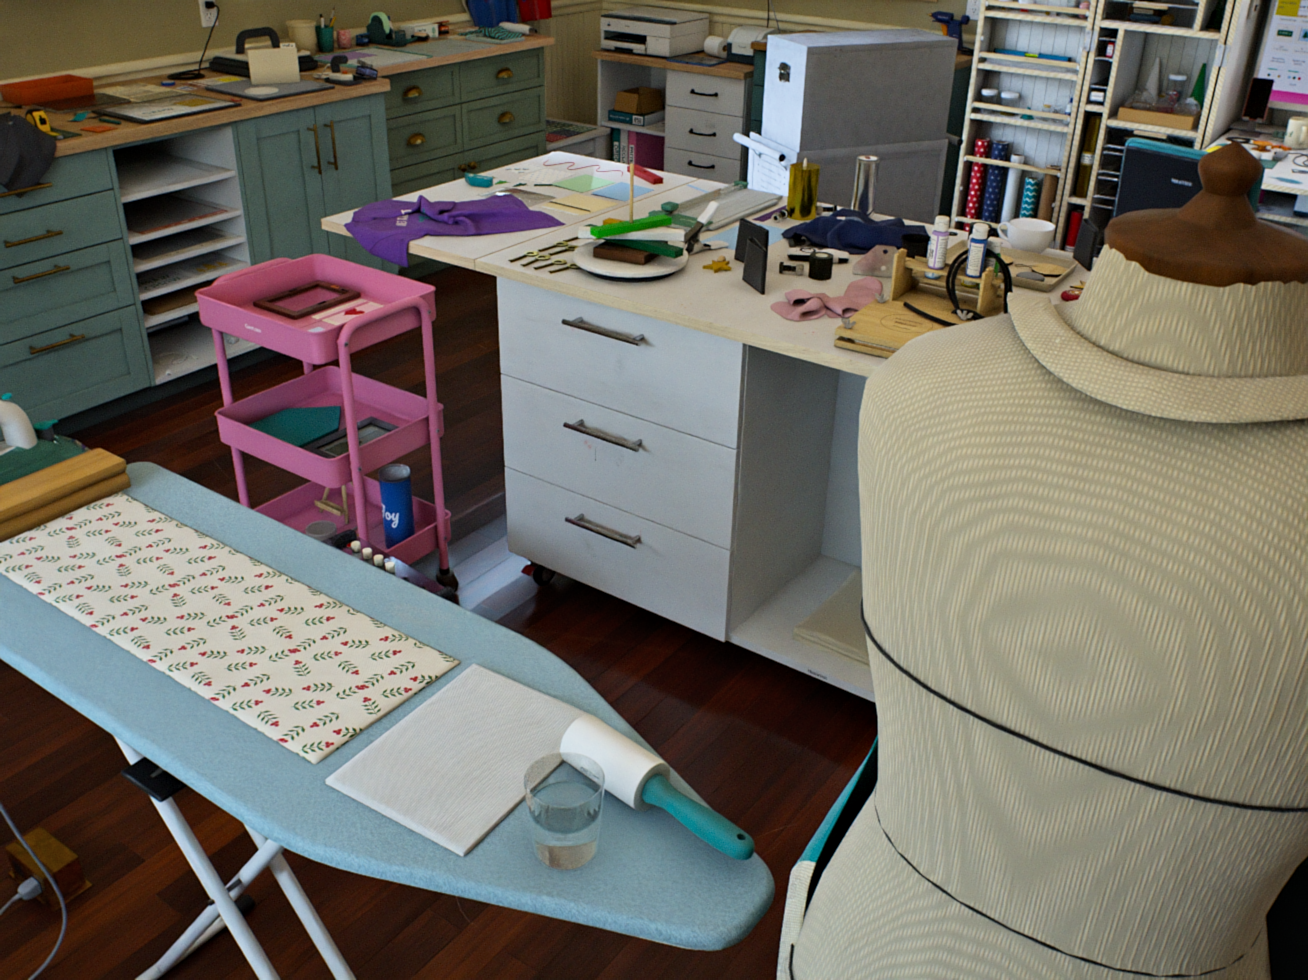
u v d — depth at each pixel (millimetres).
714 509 2557
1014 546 646
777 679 2755
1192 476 595
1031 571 643
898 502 699
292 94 3977
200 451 3686
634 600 2811
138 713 1256
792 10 5611
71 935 2080
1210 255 586
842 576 2914
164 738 1223
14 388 3509
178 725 1241
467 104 4966
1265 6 4440
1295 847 666
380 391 2948
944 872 776
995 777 714
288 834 1113
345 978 1697
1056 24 4564
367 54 4679
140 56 4240
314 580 1483
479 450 3729
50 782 2410
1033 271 2631
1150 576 608
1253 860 667
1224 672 605
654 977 2032
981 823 736
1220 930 706
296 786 1166
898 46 4038
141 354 3814
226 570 1494
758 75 5268
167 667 1319
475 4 5442
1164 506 602
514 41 5049
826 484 2902
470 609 2976
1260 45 4508
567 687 1310
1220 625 597
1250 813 643
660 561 2711
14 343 3460
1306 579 577
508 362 2750
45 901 2139
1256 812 643
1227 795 641
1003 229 4885
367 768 1185
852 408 2786
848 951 852
